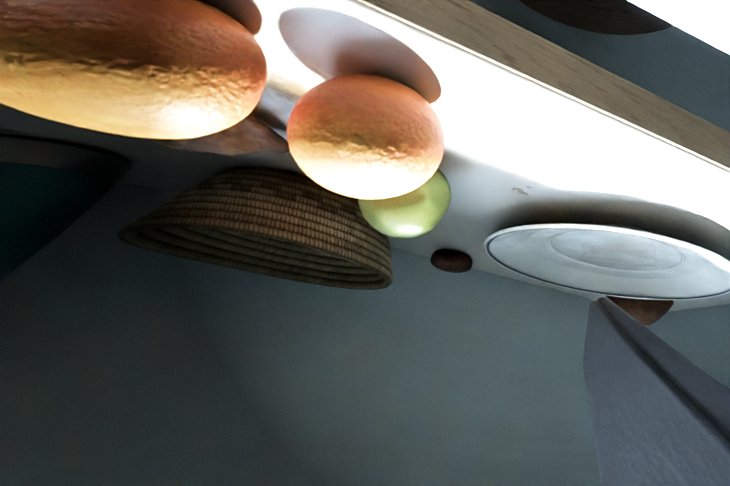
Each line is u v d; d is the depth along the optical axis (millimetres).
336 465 479
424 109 260
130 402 433
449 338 569
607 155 322
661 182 348
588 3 681
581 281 537
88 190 390
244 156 385
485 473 545
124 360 436
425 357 549
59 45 195
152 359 442
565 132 302
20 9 198
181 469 437
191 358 451
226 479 445
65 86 198
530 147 323
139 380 437
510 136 313
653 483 70
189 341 453
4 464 413
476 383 570
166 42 203
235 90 221
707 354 762
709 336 775
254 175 386
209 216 354
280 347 481
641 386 75
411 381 534
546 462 584
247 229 352
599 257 491
